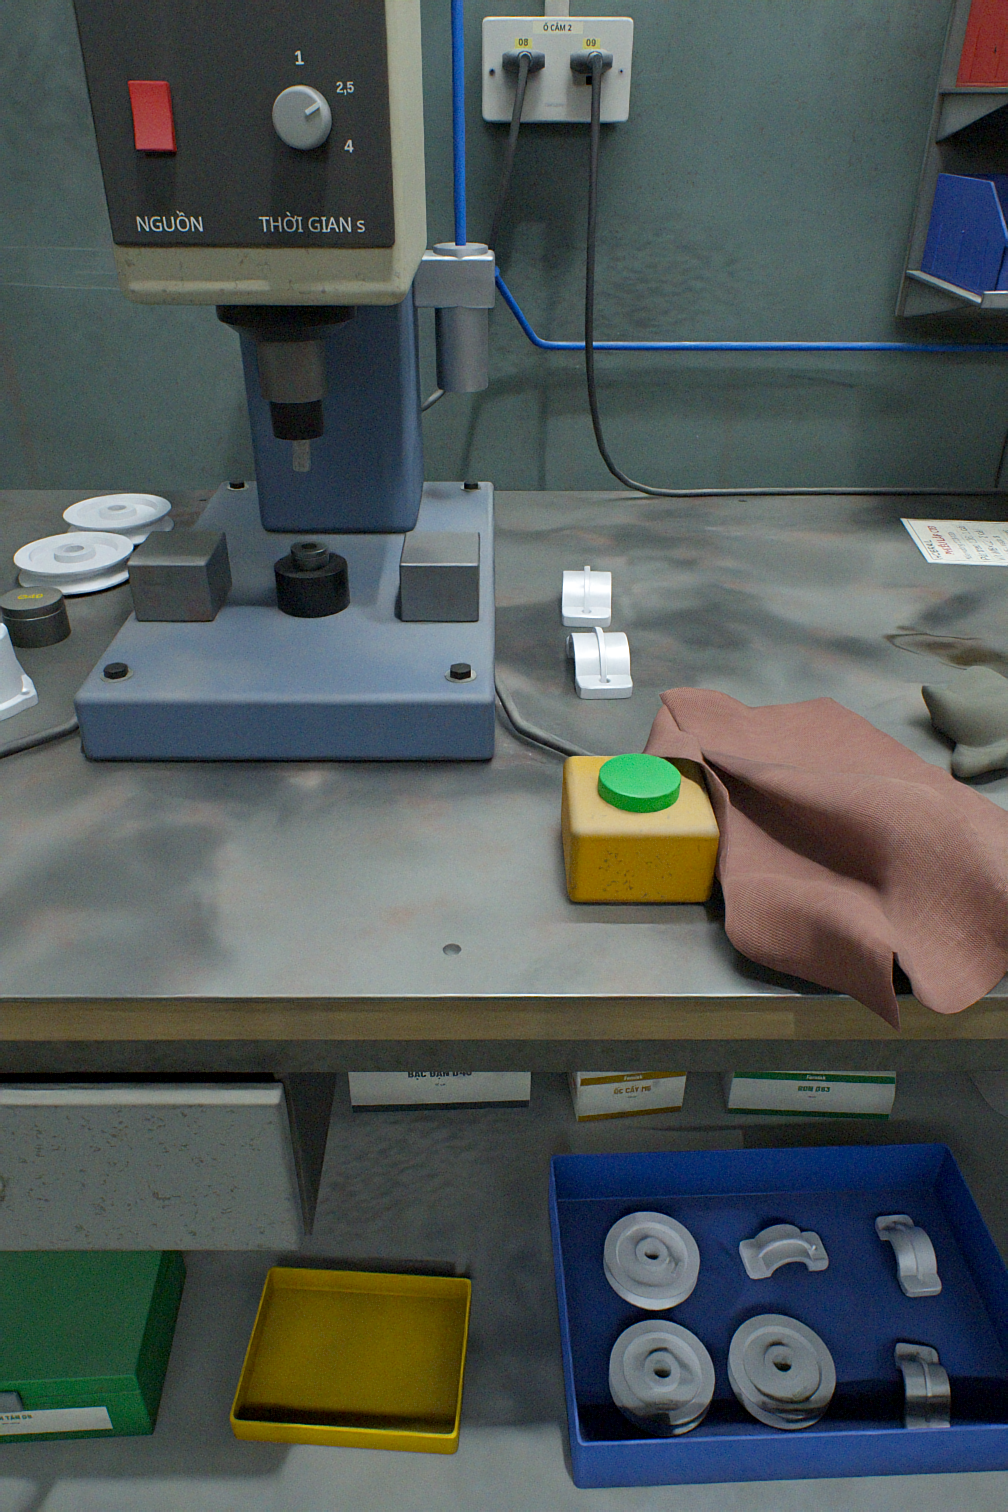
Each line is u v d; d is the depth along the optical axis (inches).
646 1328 37.97
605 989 18.70
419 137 25.30
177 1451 35.43
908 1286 39.89
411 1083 46.28
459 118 29.28
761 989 18.71
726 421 41.47
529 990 18.67
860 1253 41.45
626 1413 36.08
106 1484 34.59
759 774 22.18
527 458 42.18
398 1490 34.47
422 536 28.14
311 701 24.06
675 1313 39.38
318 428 25.65
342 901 20.70
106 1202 21.64
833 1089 46.09
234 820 22.98
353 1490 34.47
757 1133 46.35
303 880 21.24
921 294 37.38
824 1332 38.80
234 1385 37.25
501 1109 47.39
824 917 17.63
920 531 38.13
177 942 19.68
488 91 34.56
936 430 41.70
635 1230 41.47
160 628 26.98
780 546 36.97
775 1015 18.93
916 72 35.57
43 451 41.93
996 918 18.70
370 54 19.51
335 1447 35.56
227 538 32.41
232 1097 20.24
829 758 25.00
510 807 23.43
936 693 25.29
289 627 27.06
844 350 39.52
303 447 26.00
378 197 20.71
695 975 19.00
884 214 37.77
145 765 24.83
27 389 40.71
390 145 20.31
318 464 31.56
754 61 35.39
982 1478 34.84
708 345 39.37
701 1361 36.99
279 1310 39.42
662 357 40.23
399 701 24.08
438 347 32.13
